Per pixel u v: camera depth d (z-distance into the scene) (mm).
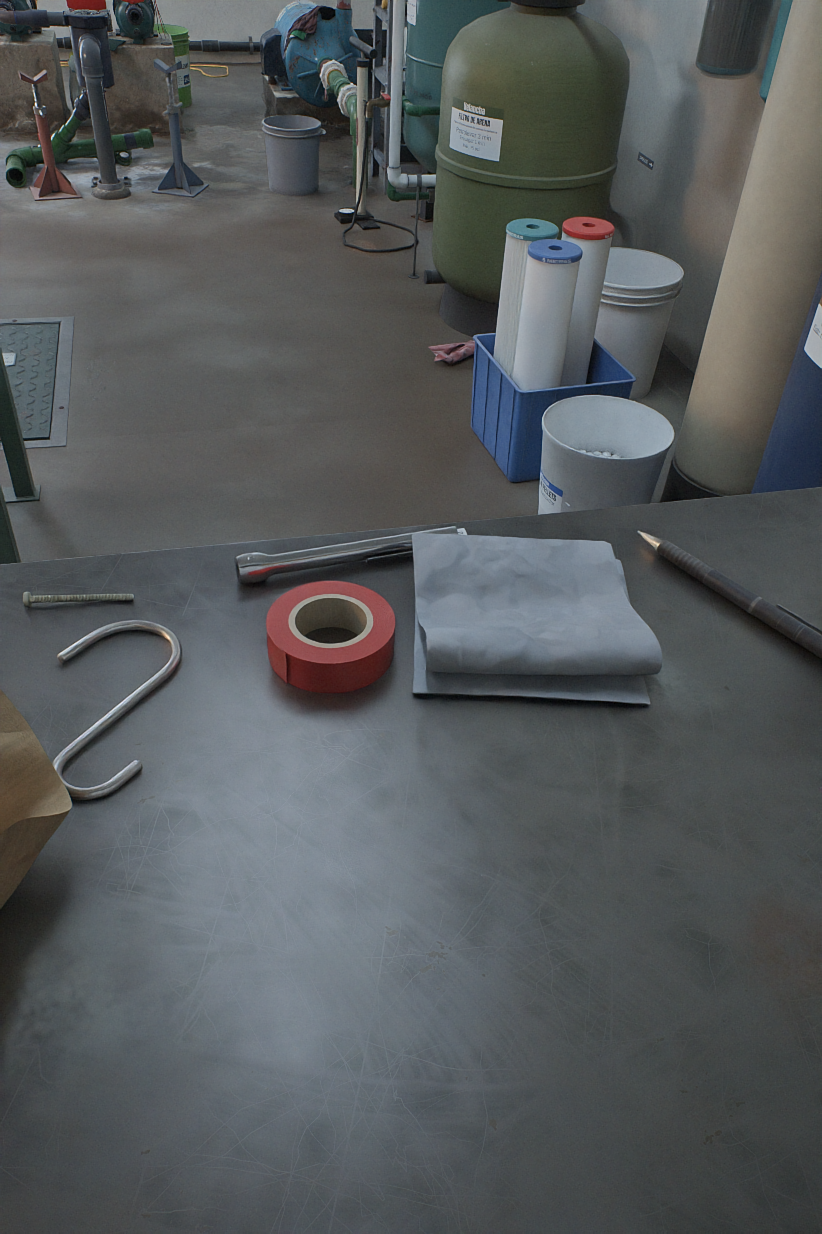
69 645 472
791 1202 296
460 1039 329
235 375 2651
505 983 345
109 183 3732
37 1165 295
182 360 2706
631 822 404
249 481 2240
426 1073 320
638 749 436
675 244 2795
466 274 2778
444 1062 323
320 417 2491
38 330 2811
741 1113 315
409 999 339
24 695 445
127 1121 305
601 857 389
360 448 2378
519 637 457
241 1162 297
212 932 356
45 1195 289
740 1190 298
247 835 390
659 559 550
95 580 512
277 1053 323
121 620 488
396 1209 289
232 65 5649
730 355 1897
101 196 3726
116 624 478
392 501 2201
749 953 359
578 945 358
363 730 437
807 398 1509
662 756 433
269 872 377
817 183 1661
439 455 2369
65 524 2074
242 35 5616
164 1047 323
